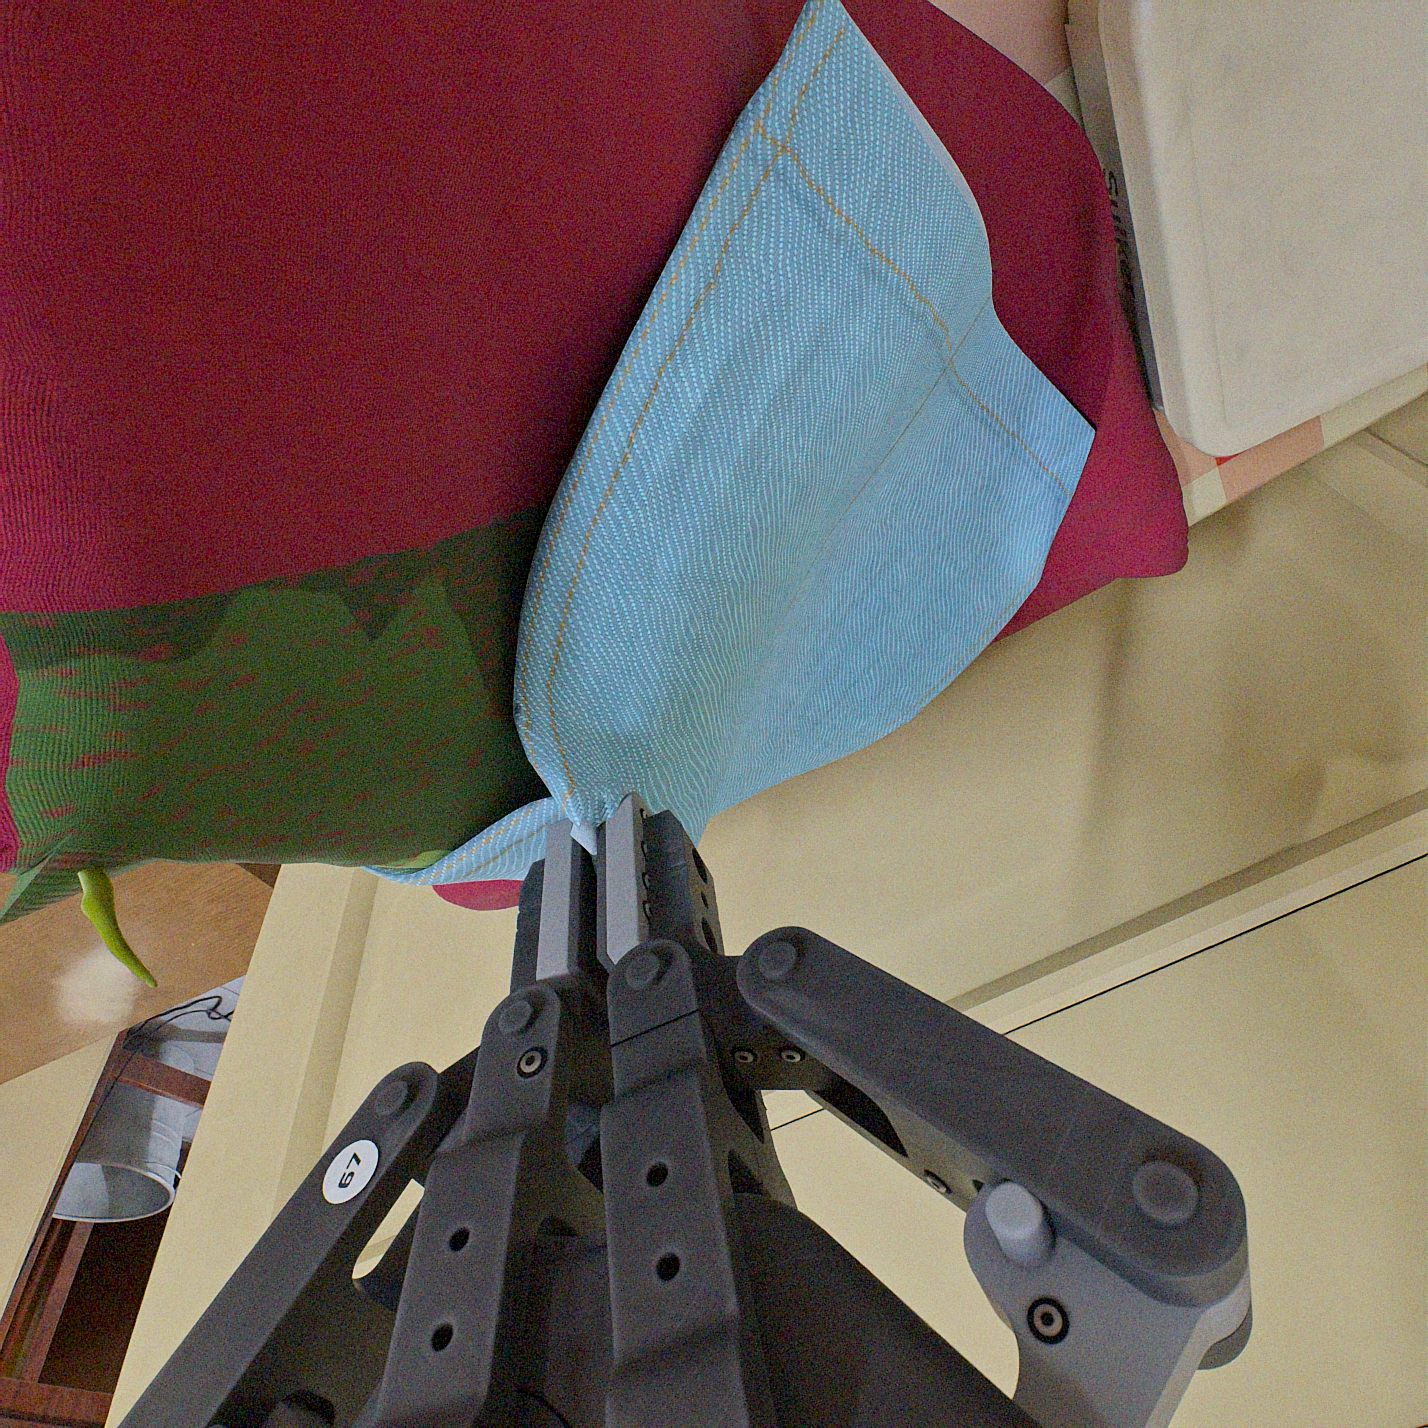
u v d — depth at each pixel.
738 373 0.138
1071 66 0.211
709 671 0.169
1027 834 0.387
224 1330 0.097
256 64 0.070
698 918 0.130
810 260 0.135
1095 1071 0.308
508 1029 0.114
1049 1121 0.081
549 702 0.146
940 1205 0.311
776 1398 0.073
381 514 0.110
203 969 0.913
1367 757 0.327
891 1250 0.311
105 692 0.088
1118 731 0.392
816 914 0.427
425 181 0.089
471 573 0.132
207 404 0.084
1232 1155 0.271
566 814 0.142
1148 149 0.191
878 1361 0.072
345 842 0.128
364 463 0.103
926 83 0.175
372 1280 0.116
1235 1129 0.274
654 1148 0.089
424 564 0.121
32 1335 1.591
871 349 0.161
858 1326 0.075
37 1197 1.214
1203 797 0.351
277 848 0.116
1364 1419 0.219
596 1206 0.106
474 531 0.130
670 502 0.142
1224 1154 0.272
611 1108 0.095
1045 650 0.445
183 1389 0.093
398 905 0.653
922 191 0.146
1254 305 0.216
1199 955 0.312
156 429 0.081
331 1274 0.100
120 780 0.092
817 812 0.468
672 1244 0.080
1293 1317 0.240
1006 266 0.233
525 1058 0.111
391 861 0.141
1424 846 0.289
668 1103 0.092
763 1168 0.104
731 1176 0.098
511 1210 0.090
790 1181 0.348
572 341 0.127
